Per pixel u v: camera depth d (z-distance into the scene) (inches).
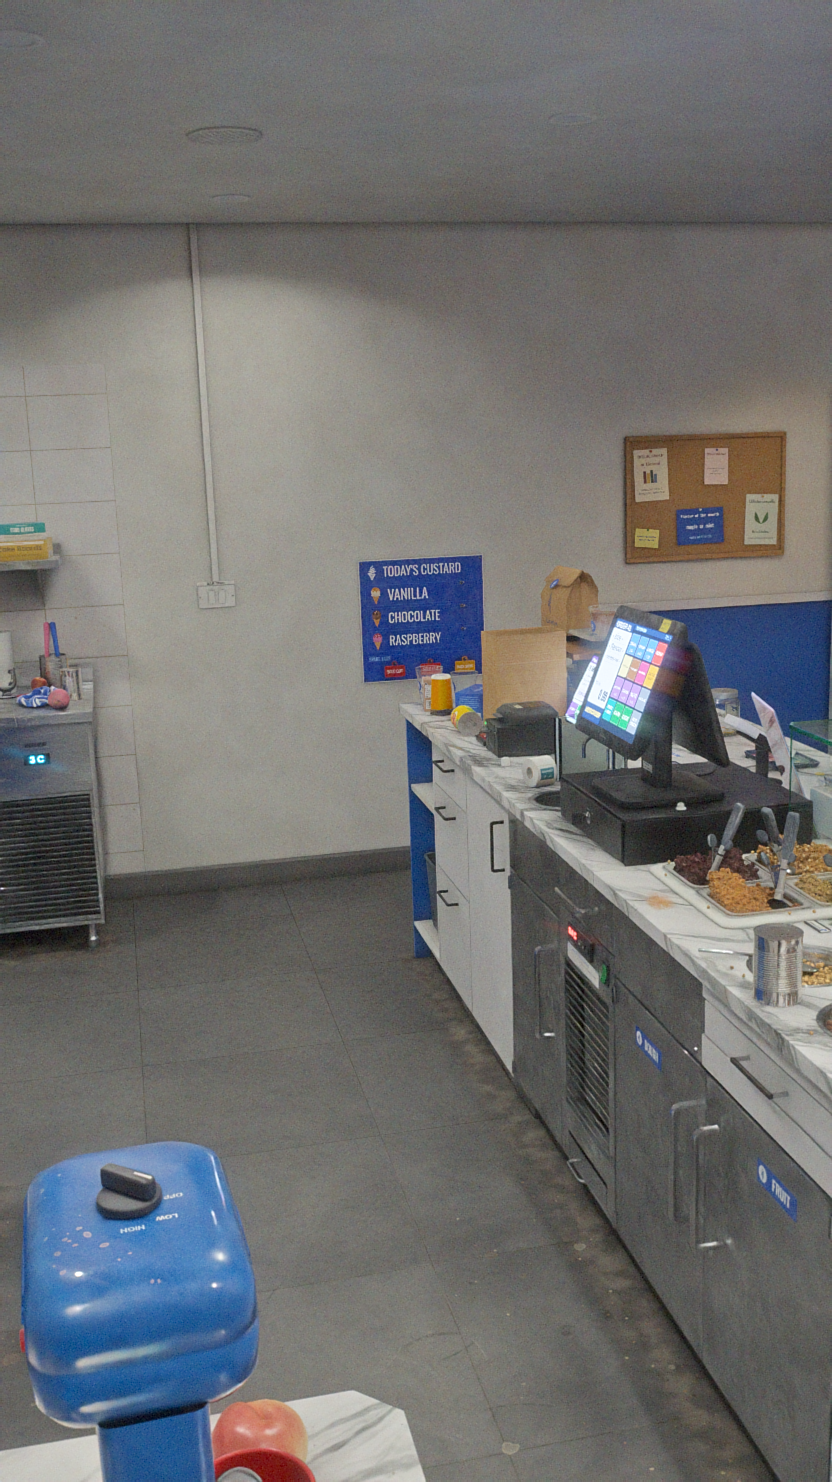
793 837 98.96
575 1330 108.81
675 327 220.04
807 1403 80.42
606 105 137.63
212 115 135.89
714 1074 90.29
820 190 191.08
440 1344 107.72
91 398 202.87
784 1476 84.32
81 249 198.39
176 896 218.80
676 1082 97.08
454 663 223.02
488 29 110.51
